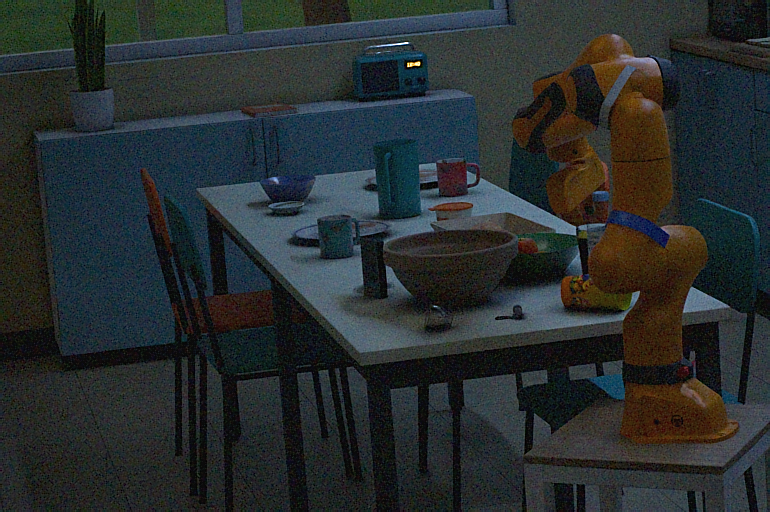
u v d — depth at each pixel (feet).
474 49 26.728
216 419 22.791
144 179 20.392
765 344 24.160
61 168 24.837
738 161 25.456
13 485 20.973
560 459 13.787
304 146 25.385
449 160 20.212
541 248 16.651
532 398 16.693
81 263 25.066
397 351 14.437
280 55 26.238
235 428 21.923
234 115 25.686
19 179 25.830
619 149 13.778
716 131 26.034
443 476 20.211
